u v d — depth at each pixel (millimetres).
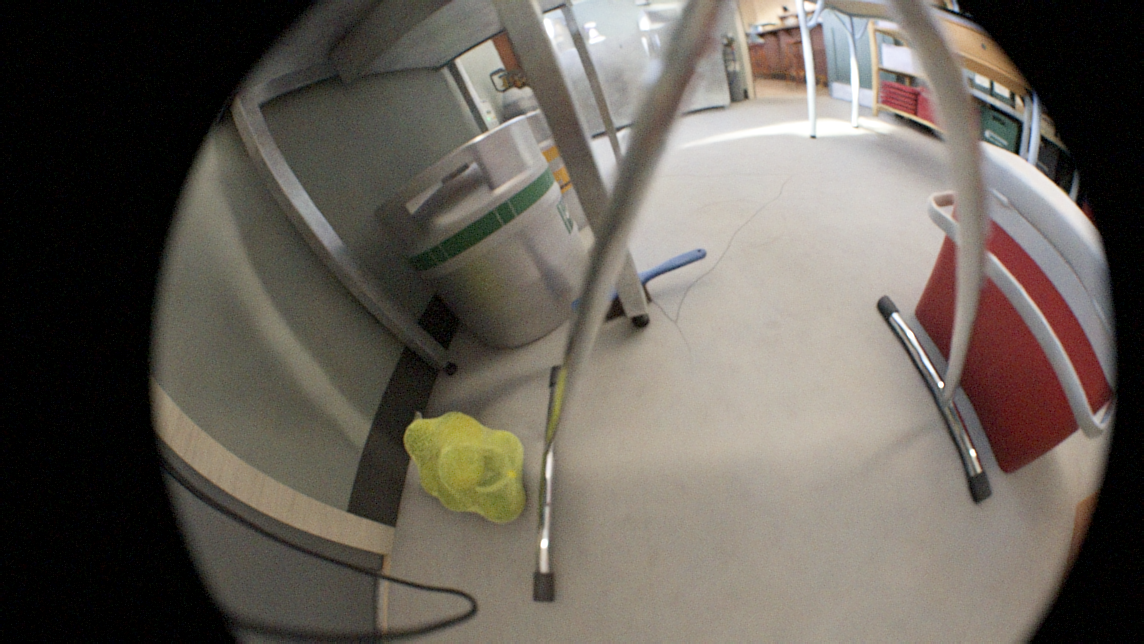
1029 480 147
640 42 1338
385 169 494
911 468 269
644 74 1555
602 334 567
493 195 387
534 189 439
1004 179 107
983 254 80
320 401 336
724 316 509
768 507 313
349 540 312
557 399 289
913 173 680
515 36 168
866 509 267
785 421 369
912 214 543
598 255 160
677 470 375
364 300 419
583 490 393
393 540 405
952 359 183
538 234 479
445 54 427
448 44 374
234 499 125
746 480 341
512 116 1110
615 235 149
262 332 226
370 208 465
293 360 289
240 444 159
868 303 434
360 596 291
